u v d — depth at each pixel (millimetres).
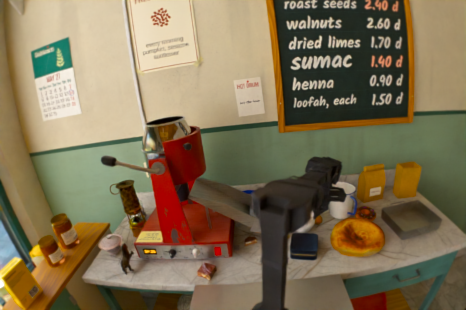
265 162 1192
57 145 1230
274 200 378
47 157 1264
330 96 1044
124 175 1267
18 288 581
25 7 938
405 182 1020
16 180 1142
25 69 1073
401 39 912
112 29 996
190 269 845
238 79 1059
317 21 928
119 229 1135
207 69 1050
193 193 905
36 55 1041
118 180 1282
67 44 1020
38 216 1286
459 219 1259
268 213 364
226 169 1218
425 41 908
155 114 1137
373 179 1049
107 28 994
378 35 921
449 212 1242
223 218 981
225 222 953
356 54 964
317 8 907
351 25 919
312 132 1124
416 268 723
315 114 1079
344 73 1001
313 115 1081
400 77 979
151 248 871
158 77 1073
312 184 427
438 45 903
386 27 902
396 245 776
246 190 1171
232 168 1214
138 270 854
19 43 1016
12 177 1113
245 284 727
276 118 1111
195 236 886
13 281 570
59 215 936
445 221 811
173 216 816
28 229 1241
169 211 809
